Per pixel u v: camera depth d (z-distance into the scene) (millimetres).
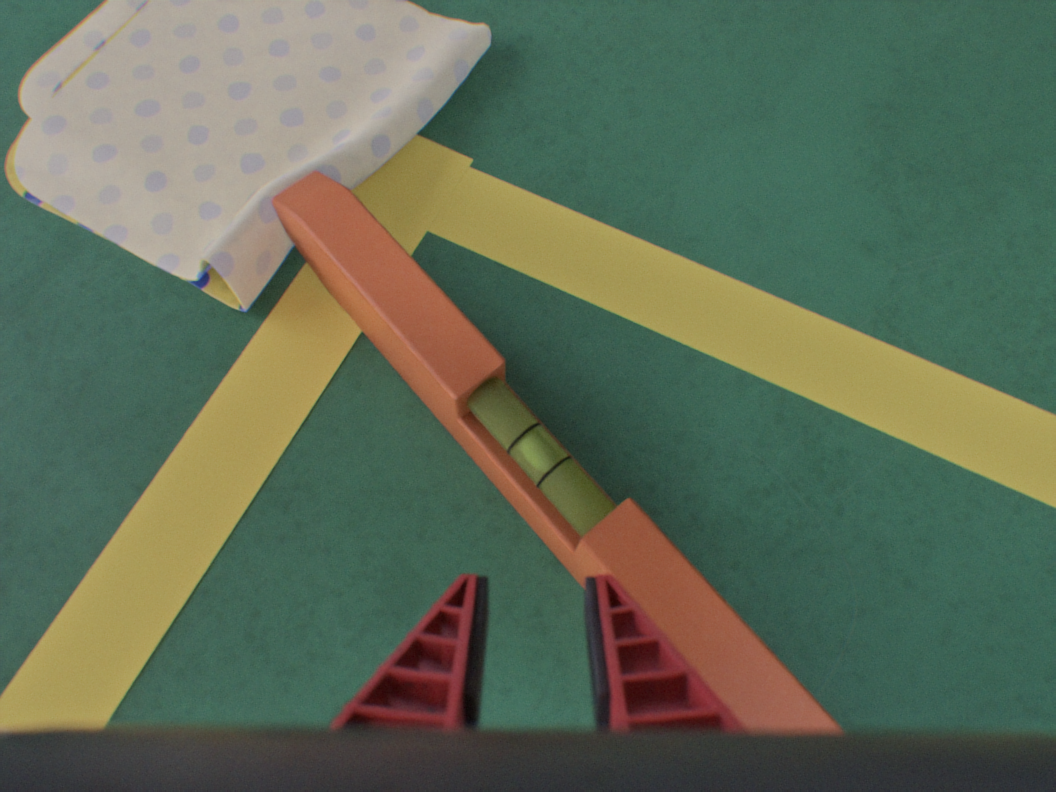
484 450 218
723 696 181
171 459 242
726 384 253
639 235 272
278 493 239
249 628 225
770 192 279
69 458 242
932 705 221
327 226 222
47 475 240
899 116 291
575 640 226
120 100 283
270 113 282
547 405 250
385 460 243
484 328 259
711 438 247
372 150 262
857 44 302
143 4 300
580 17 305
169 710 218
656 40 302
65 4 304
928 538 237
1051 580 233
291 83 286
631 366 255
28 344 255
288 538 234
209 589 229
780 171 282
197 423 246
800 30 304
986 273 269
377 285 216
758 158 284
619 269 267
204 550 232
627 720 107
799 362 256
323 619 227
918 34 304
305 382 251
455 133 285
